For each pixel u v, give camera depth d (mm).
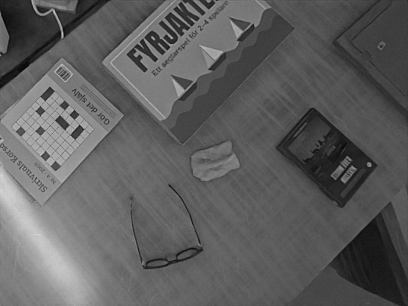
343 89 906
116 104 902
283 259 830
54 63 924
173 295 817
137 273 826
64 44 934
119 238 841
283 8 949
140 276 825
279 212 850
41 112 892
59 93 901
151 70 874
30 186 857
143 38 890
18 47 943
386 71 895
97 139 878
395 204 1136
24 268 830
